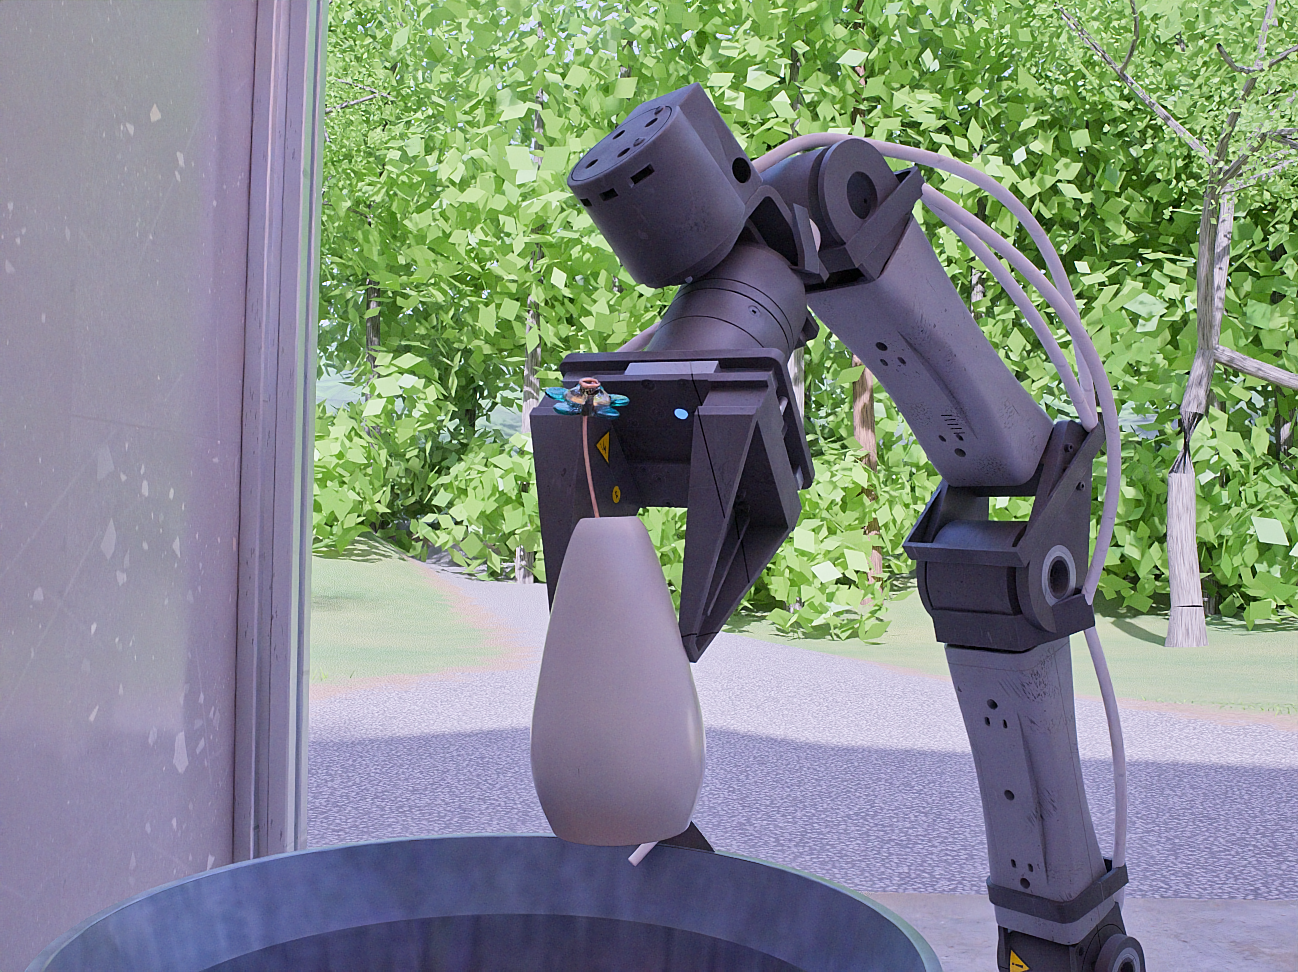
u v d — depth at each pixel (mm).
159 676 733
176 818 755
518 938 582
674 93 545
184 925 499
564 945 581
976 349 656
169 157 736
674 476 529
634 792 432
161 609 735
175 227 746
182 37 749
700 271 547
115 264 676
